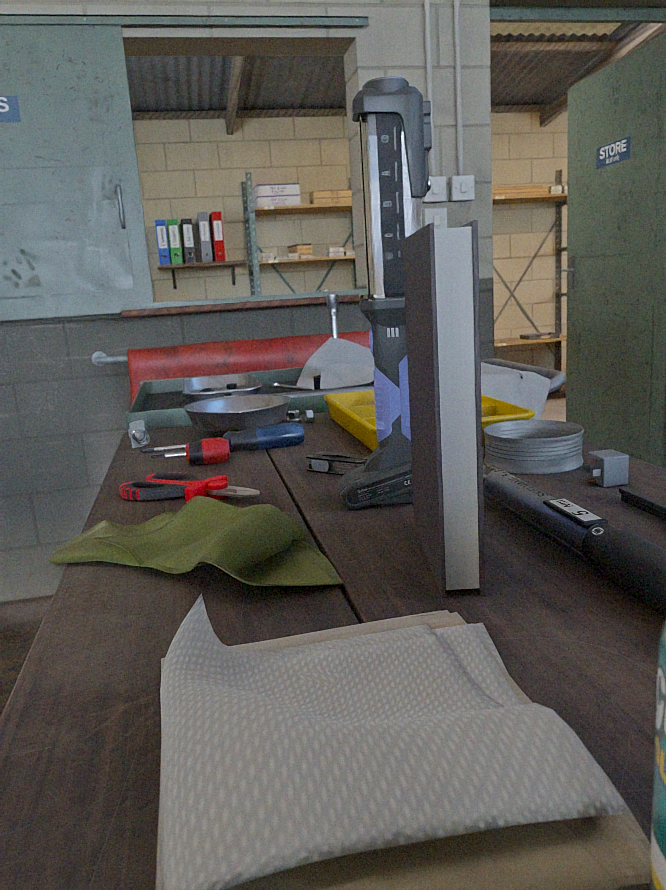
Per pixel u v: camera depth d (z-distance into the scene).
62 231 2.387
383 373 0.605
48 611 0.456
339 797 0.218
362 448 0.854
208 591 0.471
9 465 2.526
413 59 2.531
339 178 5.664
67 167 2.353
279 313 2.613
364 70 2.505
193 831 0.221
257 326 2.606
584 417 3.971
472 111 2.610
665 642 0.177
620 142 3.378
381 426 0.617
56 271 2.408
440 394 0.414
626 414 3.558
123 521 0.633
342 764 0.228
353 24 2.439
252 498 0.677
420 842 0.223
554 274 6.198
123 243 2.434
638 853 0.225
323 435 0.945
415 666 0.345
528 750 0.236
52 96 2.302
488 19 2.557
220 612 0.438
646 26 4.502
